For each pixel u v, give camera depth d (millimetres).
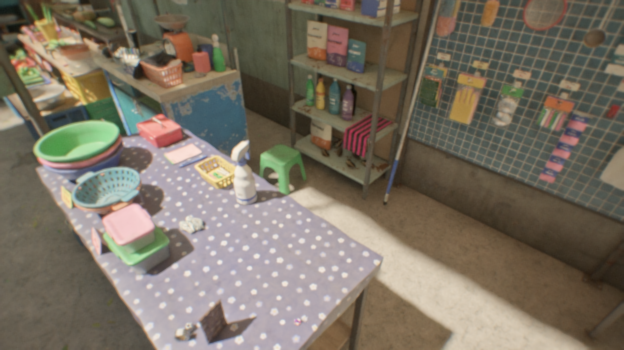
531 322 1699
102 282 1879
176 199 1310
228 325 898
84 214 1240
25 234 2168
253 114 3563
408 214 2334
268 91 3257
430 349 1588
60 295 1812
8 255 2029
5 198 2452
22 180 2625
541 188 1849
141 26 4586
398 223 2262
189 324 878
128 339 1621
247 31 3062
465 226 2242
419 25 1952
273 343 860
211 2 3239
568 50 1497
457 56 1839
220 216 1235
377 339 1626
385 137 2483
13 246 2086
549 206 1908
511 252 2065
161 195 1329
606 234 1770
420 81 2058
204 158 1542
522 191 1977
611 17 1355
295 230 1179
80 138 1501
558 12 1416
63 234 2169
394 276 1919
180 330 850
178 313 925
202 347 851
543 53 1565
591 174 1653
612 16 1351
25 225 2232
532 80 1645
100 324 1681
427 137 2204
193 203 1292
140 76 2200
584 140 1609
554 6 1426
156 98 2066
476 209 2248
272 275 1027
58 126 2778
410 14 1854
